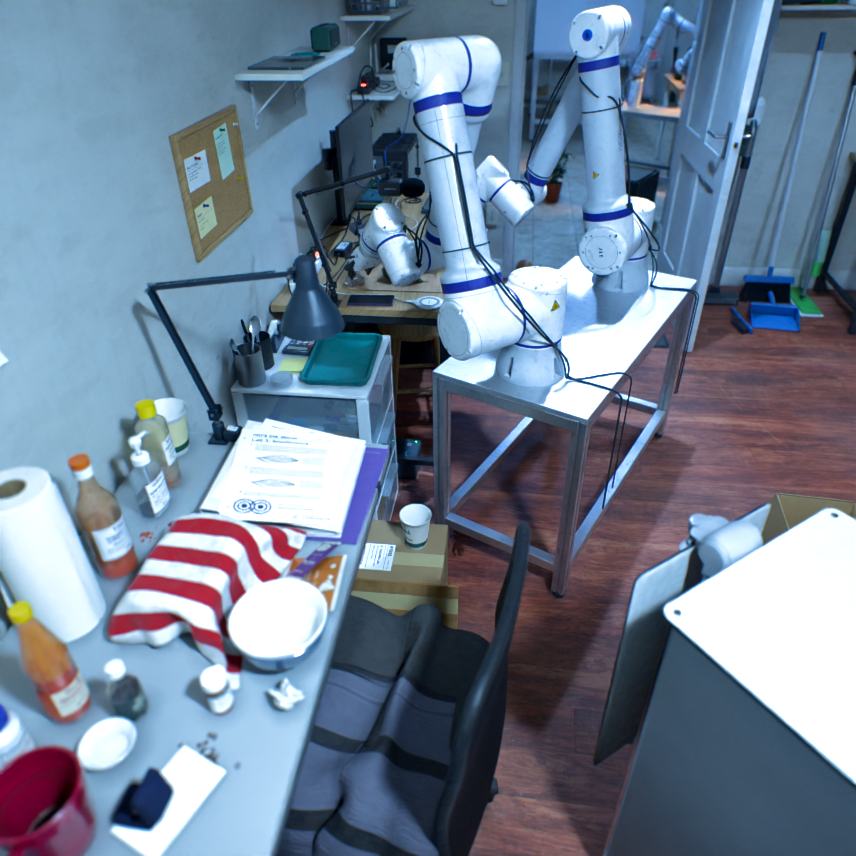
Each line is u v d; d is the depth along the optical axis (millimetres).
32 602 1038
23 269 1135
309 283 1285
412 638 1456
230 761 933
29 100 1125
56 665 942
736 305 3902
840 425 2914
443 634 1495
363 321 2250
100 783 911
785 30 3379
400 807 1168
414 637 1451
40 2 1137
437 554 1913
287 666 1009
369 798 1171
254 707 1000
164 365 1618
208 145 1749
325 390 1956
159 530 1311
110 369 1400
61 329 1240
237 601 1066
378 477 1429
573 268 2589
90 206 1302
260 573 1197
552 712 1837
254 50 2035
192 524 1185
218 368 1919
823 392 3130
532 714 1833
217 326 1896
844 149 3645
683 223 3555
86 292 1306
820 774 873
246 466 1380
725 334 3613
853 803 842
